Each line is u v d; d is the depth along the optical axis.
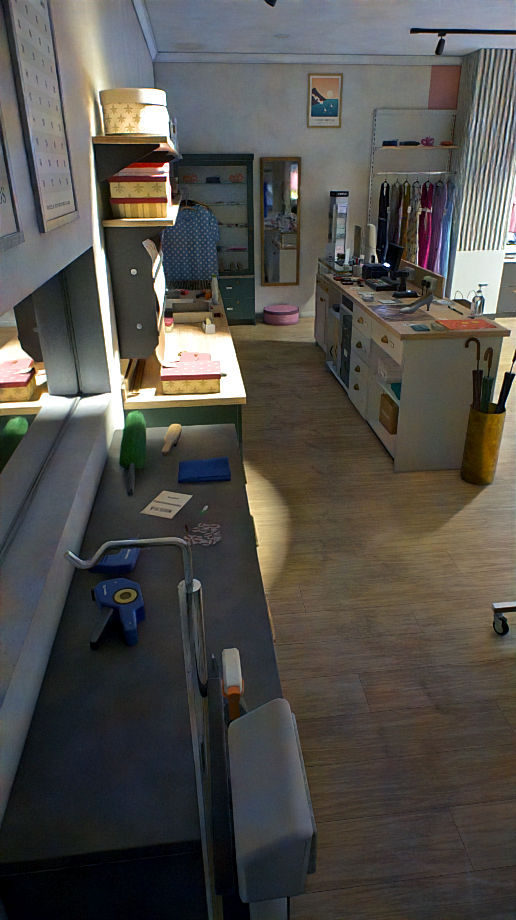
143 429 2.085
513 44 6.261
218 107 6.863
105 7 2.746
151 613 1.332
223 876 0.448
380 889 1.647
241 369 5.939
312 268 7.772
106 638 1.261
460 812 1.843
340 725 2.134
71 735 1.045
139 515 1.710
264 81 6.806
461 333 3.527
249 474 3.894
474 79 6.638
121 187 2.263
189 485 1.871
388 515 3.423
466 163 6.945
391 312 4.001
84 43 2.100
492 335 3.556
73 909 0.919
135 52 4.328
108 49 2.768
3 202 1.071
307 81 6.855
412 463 3.892
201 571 1.470
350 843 1.760
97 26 2.449
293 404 5.047
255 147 7.085
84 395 2.239
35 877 0.875
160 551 1.548
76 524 1.541
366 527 3.310
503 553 3.079
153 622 1.305
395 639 2.522
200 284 5.563
